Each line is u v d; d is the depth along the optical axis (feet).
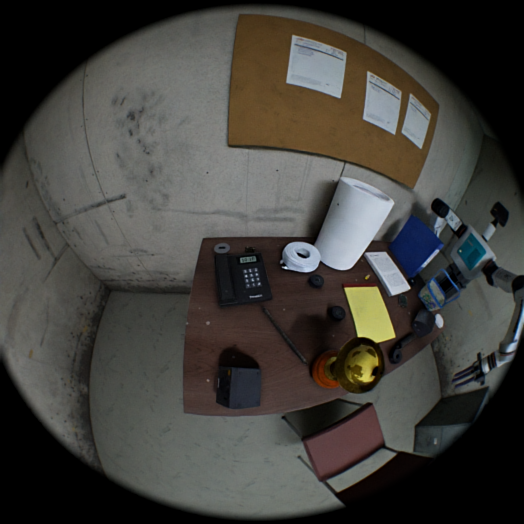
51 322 1.208
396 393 2.059
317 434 1.068
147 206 2.043
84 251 2.439
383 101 0.729
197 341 1.394
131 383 2.186
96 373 1.943
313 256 2.114
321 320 1.641
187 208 2.221
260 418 2.138
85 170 1.141
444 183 1.569
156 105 0.872
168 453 0.965
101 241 2.355
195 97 0.933
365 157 1.555
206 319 1.580
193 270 3.478
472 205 1.303
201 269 2.059
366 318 1.616
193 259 3.179
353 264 2.155
